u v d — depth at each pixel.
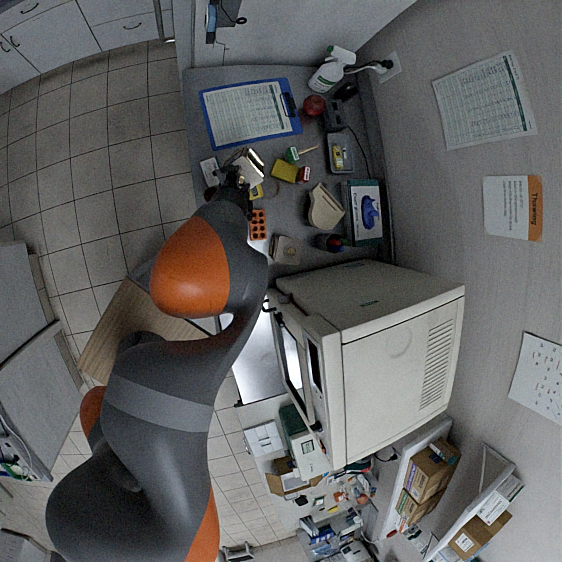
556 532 0.208
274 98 0.768
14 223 1.148
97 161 1.309
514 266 0.488
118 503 0.174
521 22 0.231
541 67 0.255
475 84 0.433
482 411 0.609
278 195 0.843
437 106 0.577
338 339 0.454
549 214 0.370
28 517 1.287
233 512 2.209
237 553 2.396
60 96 1.086
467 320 0.664
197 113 0.707
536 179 0.379
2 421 0.586
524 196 0.421
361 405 0.512
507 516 0.384
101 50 1.023
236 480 2.109
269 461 1.102
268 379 0.959
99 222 1.394
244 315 0.335
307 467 0.910
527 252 0.445
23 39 0.523
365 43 0.729
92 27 0.774
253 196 0.765
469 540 0.390
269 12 0.494
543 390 0.405
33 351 0.998
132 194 1.437
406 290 0.585
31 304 1.124
